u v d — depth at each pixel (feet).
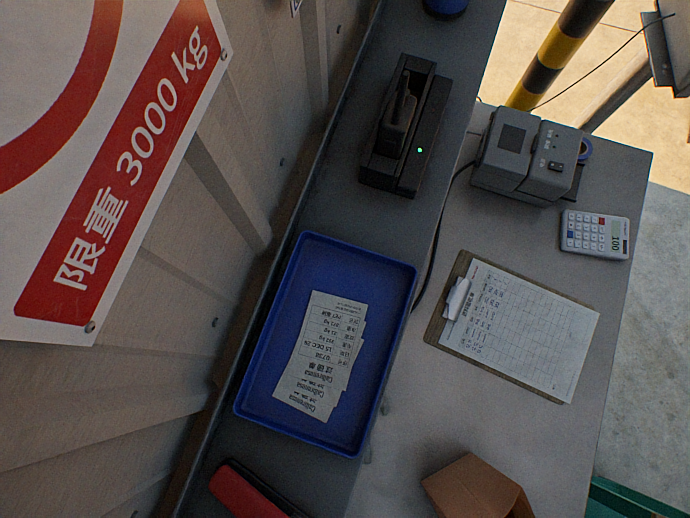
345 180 2.107
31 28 0.502
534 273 3.123
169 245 1.123
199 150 1.038
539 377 2.931
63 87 0.569
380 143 1.857
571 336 2.997
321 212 2.067
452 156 2.134
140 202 0.827
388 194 2.087
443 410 2.896
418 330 3.029
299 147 2.055
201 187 1.193
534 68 4.996
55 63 0.546
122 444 1.239
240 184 1.337
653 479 5.467
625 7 7.248
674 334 5.909
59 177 0.612
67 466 0.996
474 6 2.357
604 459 5.526
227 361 1.965
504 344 2.988
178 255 1.193
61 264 0.674
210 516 1.746
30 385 0.785
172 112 0.831
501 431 2.859
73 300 0.730
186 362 1.530
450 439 2.850
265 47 1.291
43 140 0.566
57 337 0.721
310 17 1.502
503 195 3.275
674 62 3.040
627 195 3.267
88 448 1.060
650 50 3.174
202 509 1.753
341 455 1.694
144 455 1.431
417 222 2.050
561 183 2.879
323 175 2.114
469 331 3.013
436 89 2.096
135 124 0.736
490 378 2.944
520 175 2.918
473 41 2.301
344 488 1.768
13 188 0.546
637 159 3.340
